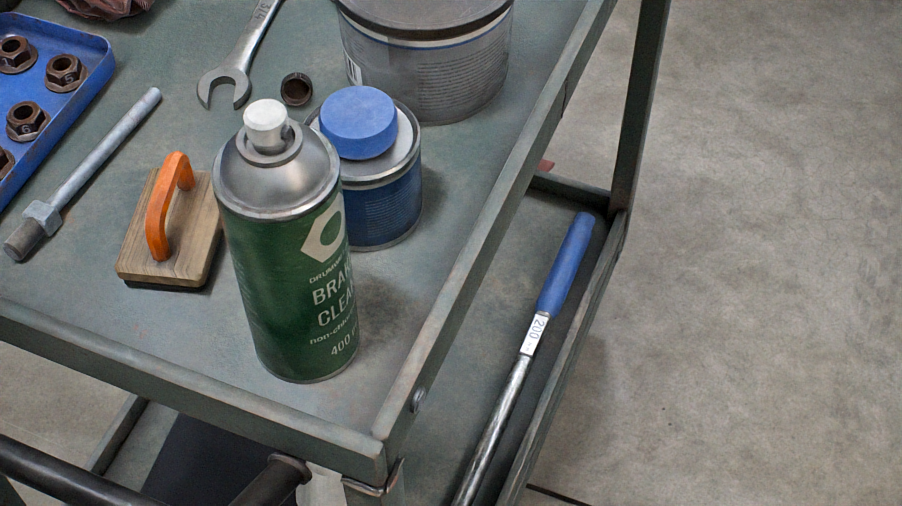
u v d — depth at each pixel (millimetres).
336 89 844
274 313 633
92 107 833
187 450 1328
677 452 1556
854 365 1639
